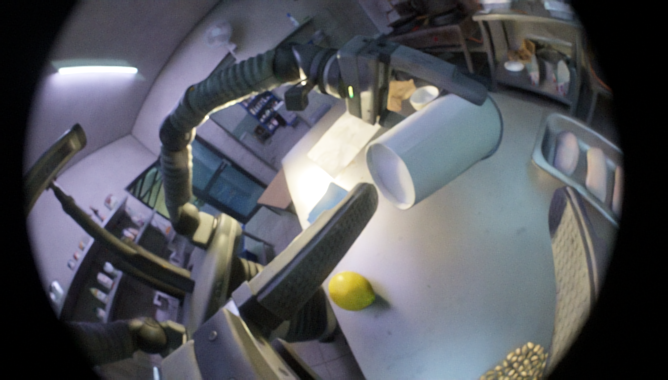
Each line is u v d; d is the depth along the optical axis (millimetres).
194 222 432
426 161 96
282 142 4361
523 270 112
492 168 233
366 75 156
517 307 88
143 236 1061
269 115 5553
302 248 77
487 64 1167
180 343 201
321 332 484
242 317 50
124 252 226
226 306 56
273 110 5415
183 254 1432
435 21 991
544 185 132
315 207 525
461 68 1216
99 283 368
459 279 187
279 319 64
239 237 509
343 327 259
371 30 2259
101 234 180
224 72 227
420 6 1237
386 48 127
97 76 444
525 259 118
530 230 130
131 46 664
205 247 457
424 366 126
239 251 2580
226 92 241
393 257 294
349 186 497
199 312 259
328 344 871
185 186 361
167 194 339
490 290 139
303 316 470
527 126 189
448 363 107
